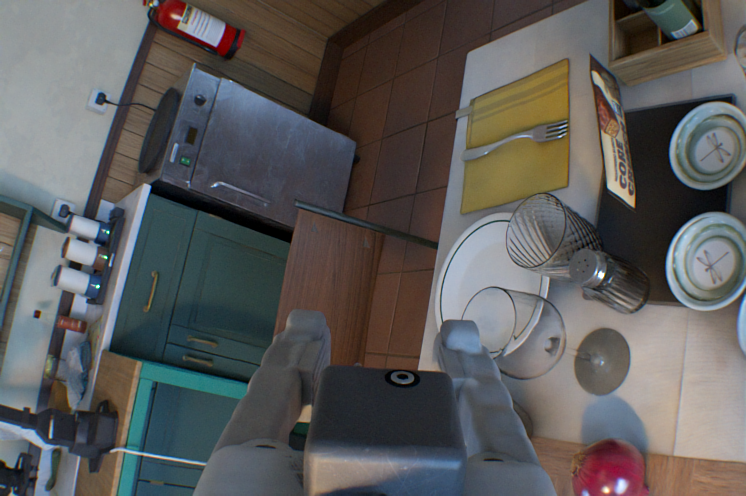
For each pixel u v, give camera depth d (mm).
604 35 746
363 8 2820
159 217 2012
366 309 1204
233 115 2269
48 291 2190
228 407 2109
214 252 2135
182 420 1998
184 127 2145
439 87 2357
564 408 641
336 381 132
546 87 807
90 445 1440
